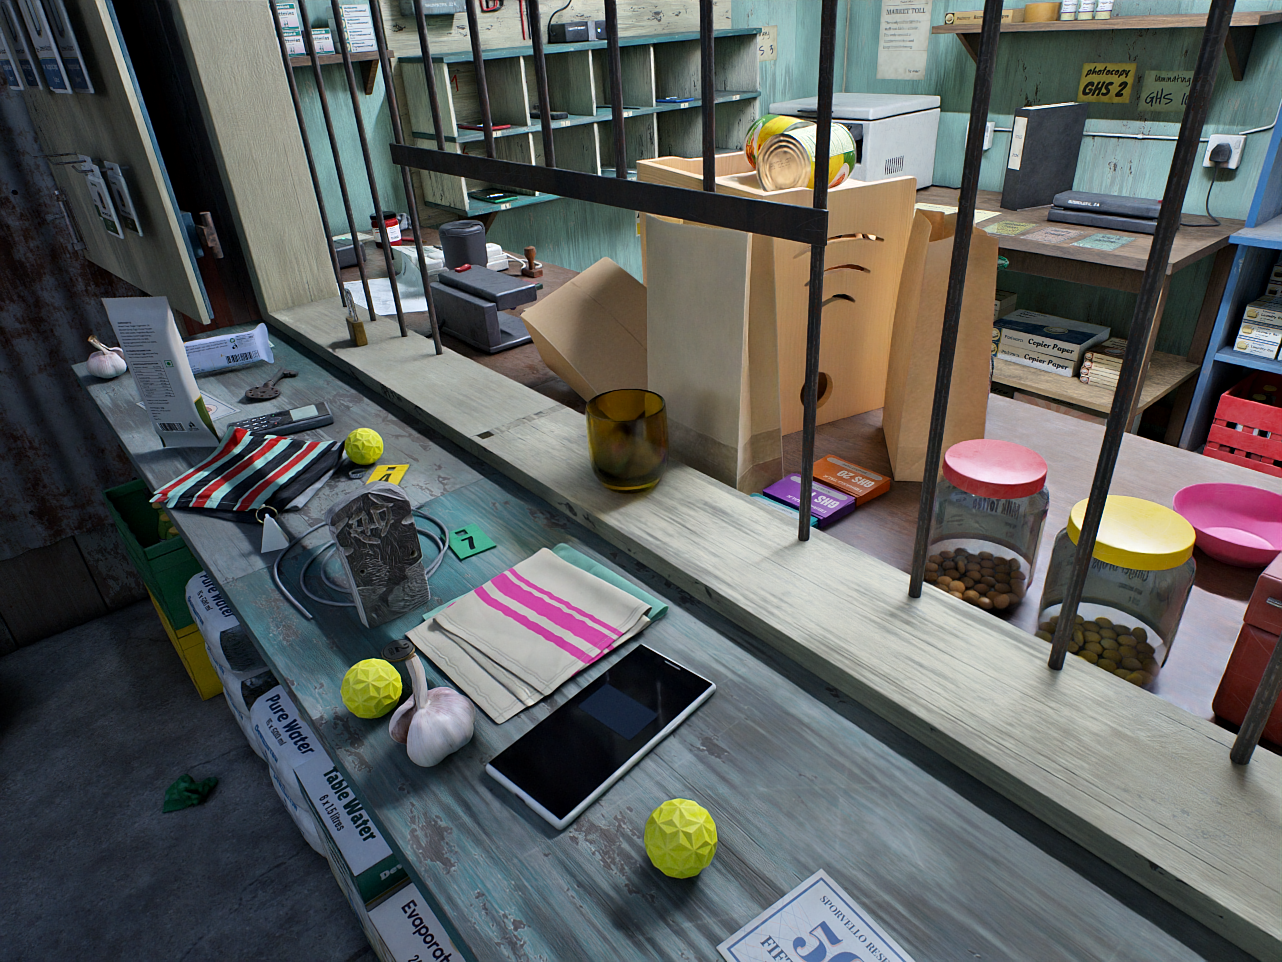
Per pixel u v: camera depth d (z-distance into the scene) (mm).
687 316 859
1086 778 492
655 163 1121
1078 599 541
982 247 818
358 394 1127
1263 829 456
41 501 2114
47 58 1221
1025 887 456
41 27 1181
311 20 2014
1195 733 516
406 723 554
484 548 776
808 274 965
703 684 594
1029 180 2630
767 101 3052
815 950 432
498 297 1336
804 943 435
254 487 884
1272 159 2061
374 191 1156
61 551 2193
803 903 455
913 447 917
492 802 527
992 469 694
